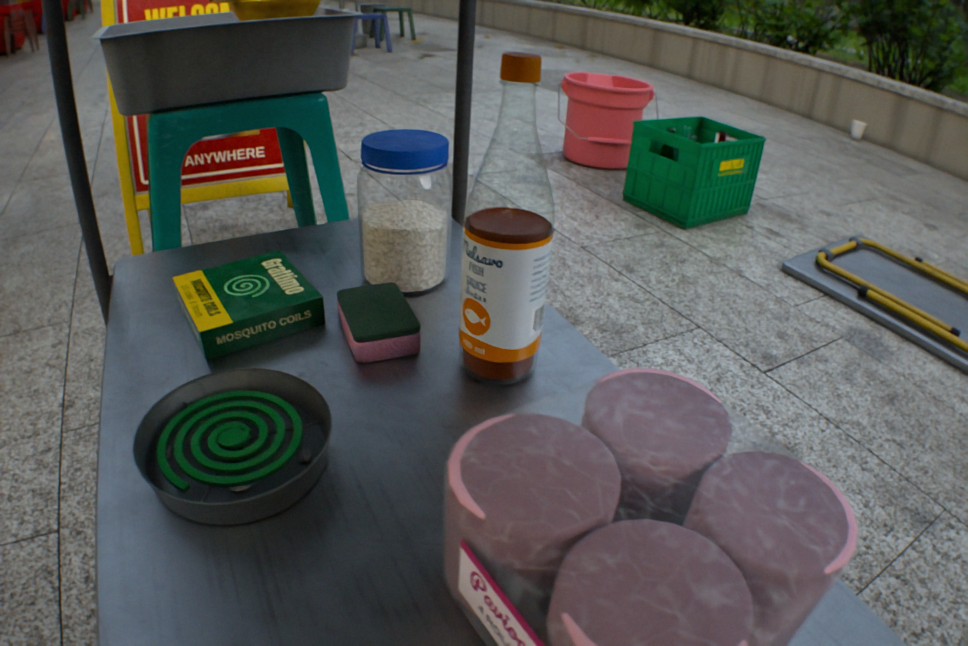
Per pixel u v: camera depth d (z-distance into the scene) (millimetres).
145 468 424
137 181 1218
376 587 373
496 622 311
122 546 378
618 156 2110
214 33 769
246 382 516
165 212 842
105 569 360
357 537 407
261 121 860
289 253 775
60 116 602
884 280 1450
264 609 351
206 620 339
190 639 326
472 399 542
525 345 541
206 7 1157
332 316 649
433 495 444
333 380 556
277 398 495
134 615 334
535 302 522
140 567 366
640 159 1764
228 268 662
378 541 405
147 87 768
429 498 442
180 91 794
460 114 828
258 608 351
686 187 1649
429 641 342
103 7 1072
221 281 636
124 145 1179
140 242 1254
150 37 730
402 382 559
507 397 547
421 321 649
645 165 1754
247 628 338
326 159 932
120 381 533
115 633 321
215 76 806
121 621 329
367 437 494
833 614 352
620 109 2012
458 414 524
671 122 1829
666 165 1687
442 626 351
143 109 783
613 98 1983
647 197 1781
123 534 387
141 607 340
